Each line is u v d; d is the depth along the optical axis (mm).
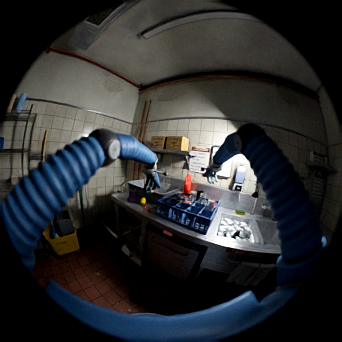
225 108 1013
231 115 987
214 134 1103
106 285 530
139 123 1683
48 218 82
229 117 1001
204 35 439
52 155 110
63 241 601
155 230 768
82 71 669
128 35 442
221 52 629
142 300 483
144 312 337
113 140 235
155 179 765
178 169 1335
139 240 1327
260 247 379
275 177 146
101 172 1429
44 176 87
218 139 1084
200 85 1135
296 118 535
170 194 1016
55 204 100
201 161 1183
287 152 673
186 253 613
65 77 510
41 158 576
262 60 446
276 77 546
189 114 1241
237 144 270
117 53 714
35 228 50
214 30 330
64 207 913
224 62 782
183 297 569
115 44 538
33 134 430
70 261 573
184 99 1264
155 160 634
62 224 661
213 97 1069
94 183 1342
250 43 307
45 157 625
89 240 1036
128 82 1398
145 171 691
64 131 816
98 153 197
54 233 573
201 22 262
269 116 750
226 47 522
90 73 788
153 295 572
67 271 414
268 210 775
